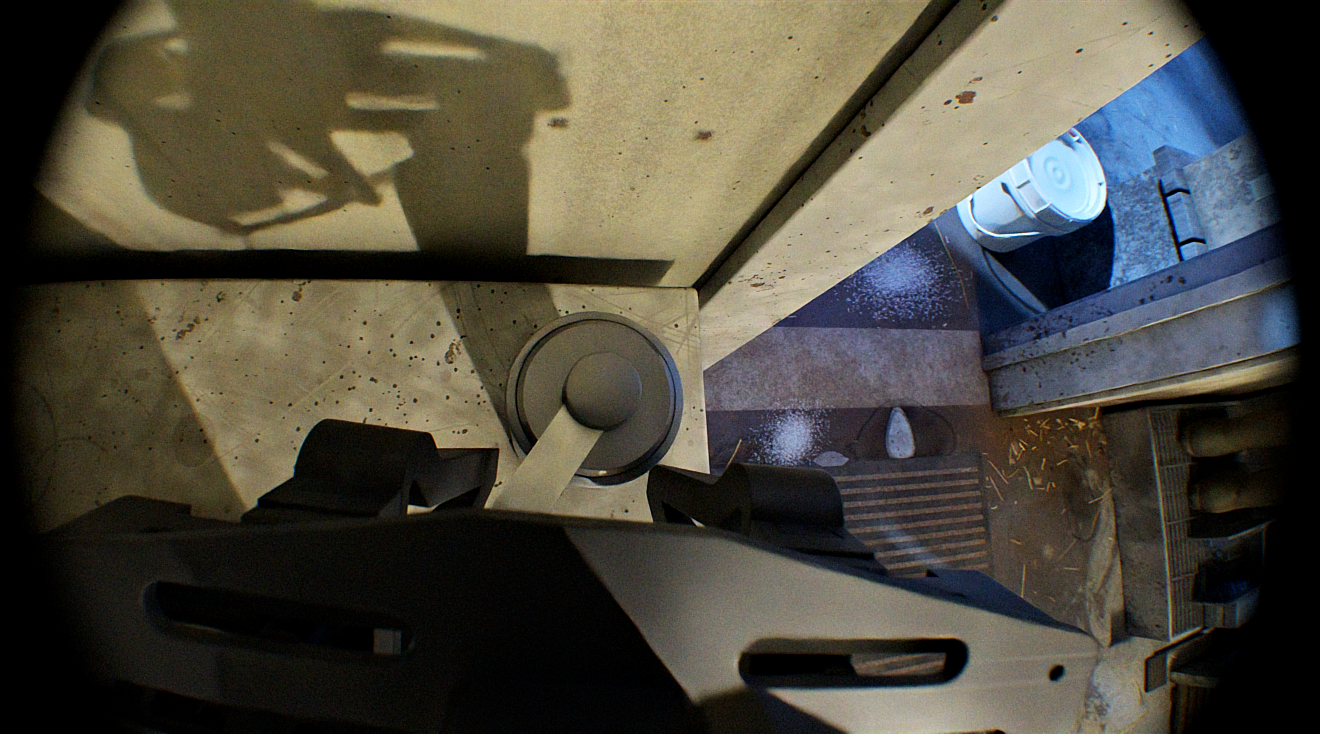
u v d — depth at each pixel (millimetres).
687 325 322
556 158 231
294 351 273
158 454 248
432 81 180
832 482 112
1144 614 1355
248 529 58
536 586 61
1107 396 1133
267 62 161
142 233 258
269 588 57
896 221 265
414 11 150
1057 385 1238
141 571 55
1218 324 877
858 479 1306
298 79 171
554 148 224
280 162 216
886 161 212
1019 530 1387
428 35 160
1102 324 1109
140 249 275
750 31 167
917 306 1450
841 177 223
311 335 276
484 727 54
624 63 178
